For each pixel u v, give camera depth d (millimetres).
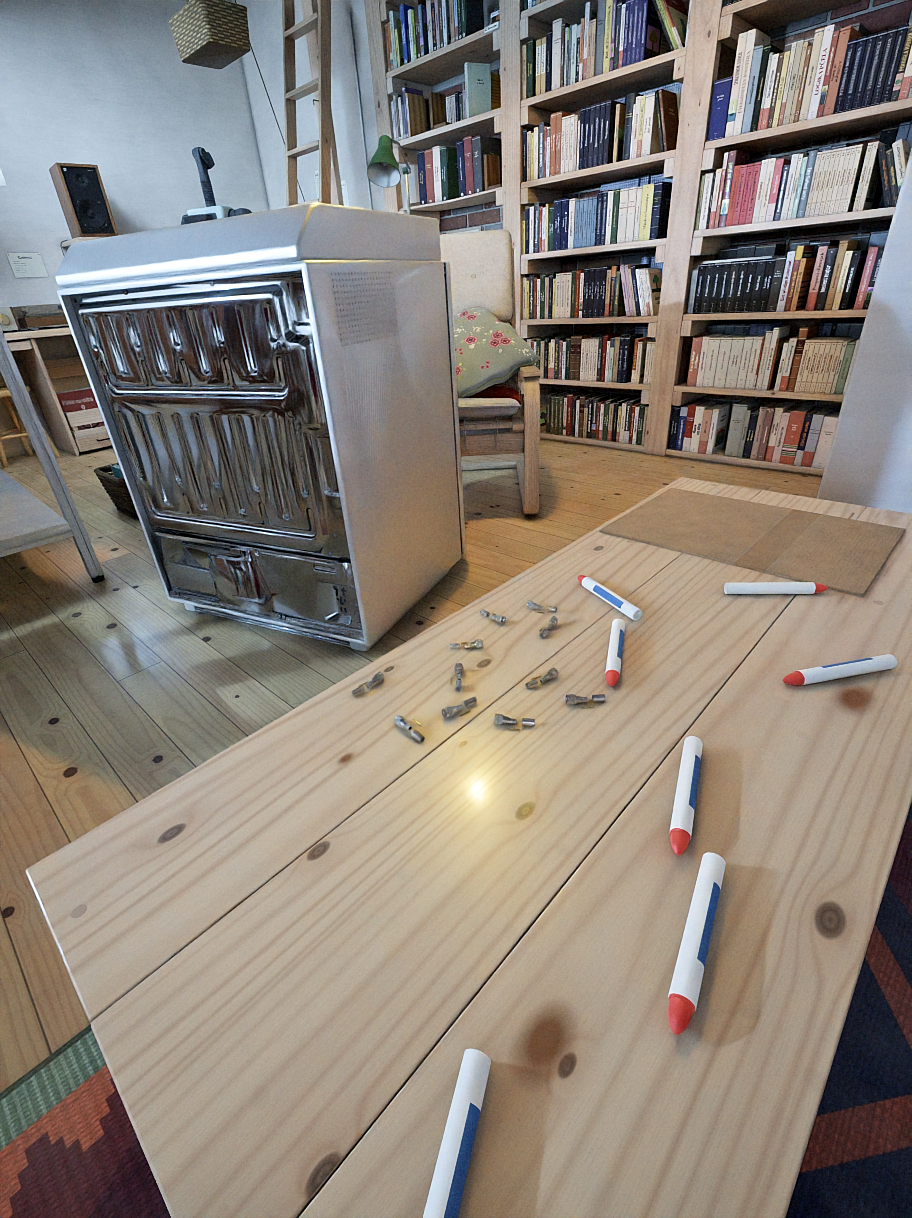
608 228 2600
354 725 629
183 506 1497
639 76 2345
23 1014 762
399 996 384
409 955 408
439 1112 329
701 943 385
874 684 630
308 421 1183
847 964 383
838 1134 598
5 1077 700
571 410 3115
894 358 1496
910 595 787
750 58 2034
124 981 405
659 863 457
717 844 469
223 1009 385
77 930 442
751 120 2102
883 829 471
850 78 1884
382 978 395
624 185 2613
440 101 2995
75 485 3123
